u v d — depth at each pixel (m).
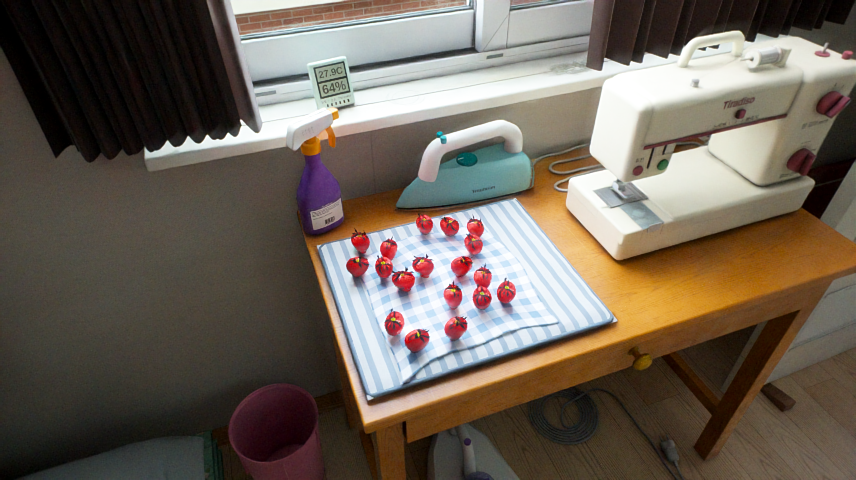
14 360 1.116
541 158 1.216
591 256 0.980
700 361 1.684
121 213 1.001
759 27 1.185
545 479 1.413
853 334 1.623
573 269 0.938
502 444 1.485
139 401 1.306
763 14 1.119
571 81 1.097
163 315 1.175
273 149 1.026
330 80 0.989
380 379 0.769
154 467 1.159
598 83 1.121
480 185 1.075
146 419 1.351
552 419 1.540
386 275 0.893
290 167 1.062
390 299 0.881
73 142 0.867
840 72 0.880
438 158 1.027
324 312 1.338
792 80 0.872
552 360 0.812
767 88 0.861
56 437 1.284
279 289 1.243
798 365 1.610
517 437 1.500
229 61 0.841
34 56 0.733
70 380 1.196
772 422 1.531
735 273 0.945
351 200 1.113
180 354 1.260
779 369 1.570
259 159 1.029
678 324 0.868
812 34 1.334
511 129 1.063
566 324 0.841
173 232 1.061
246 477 1.426
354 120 0.987
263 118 0.995
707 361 1.684
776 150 0.952
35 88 0.803
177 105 0.856
